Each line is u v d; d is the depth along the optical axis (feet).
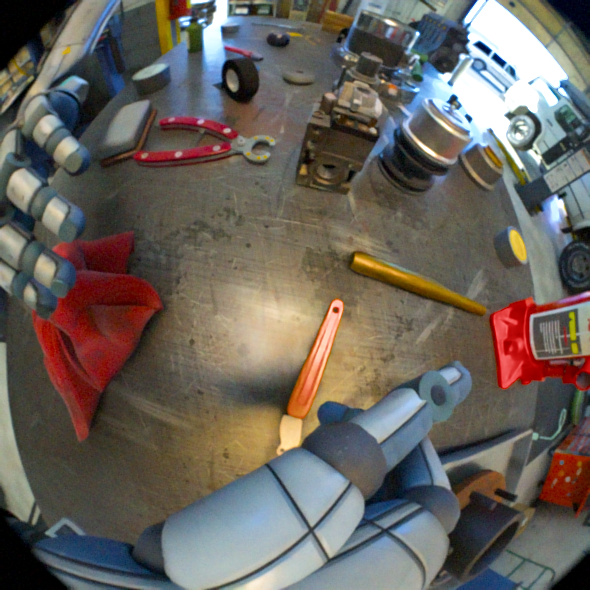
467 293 0.853
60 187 0.565
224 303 0.645
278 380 0.629
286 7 6.164
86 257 0.502
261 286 0.679
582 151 2.822
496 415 0.766
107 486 0.394
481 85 12.813
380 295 0.755
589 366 0.410
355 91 0.488
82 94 0.283
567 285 5.883
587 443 2.739
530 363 0.724
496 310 0.883
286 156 0.810
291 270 0.710
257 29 1.203
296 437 0.582
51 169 2.722
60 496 0.268
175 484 0.477
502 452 0.723
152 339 0.574
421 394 0.184
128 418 0.497
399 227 0.841
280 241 0.723
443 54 2.902
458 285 0.849
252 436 0.575
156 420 0.521
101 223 0.598
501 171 0.940
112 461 0.436
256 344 0.640
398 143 0.732
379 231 0.814
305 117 0.893
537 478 3.952
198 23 0.692
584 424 4.094
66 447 0.379
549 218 7.422
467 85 10.290
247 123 0.819
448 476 0.646
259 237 0.712
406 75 1.161
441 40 2.570
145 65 2.601
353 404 0.656
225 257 0.675
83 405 0.374
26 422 0.318
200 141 0.752
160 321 0.591
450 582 0.412
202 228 0.679
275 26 1.288
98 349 0.412
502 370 0.787
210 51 0.966
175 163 0.687
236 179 0.743
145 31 1.633
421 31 3.132
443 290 0.746
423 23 2.862
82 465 0.383
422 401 0.179
